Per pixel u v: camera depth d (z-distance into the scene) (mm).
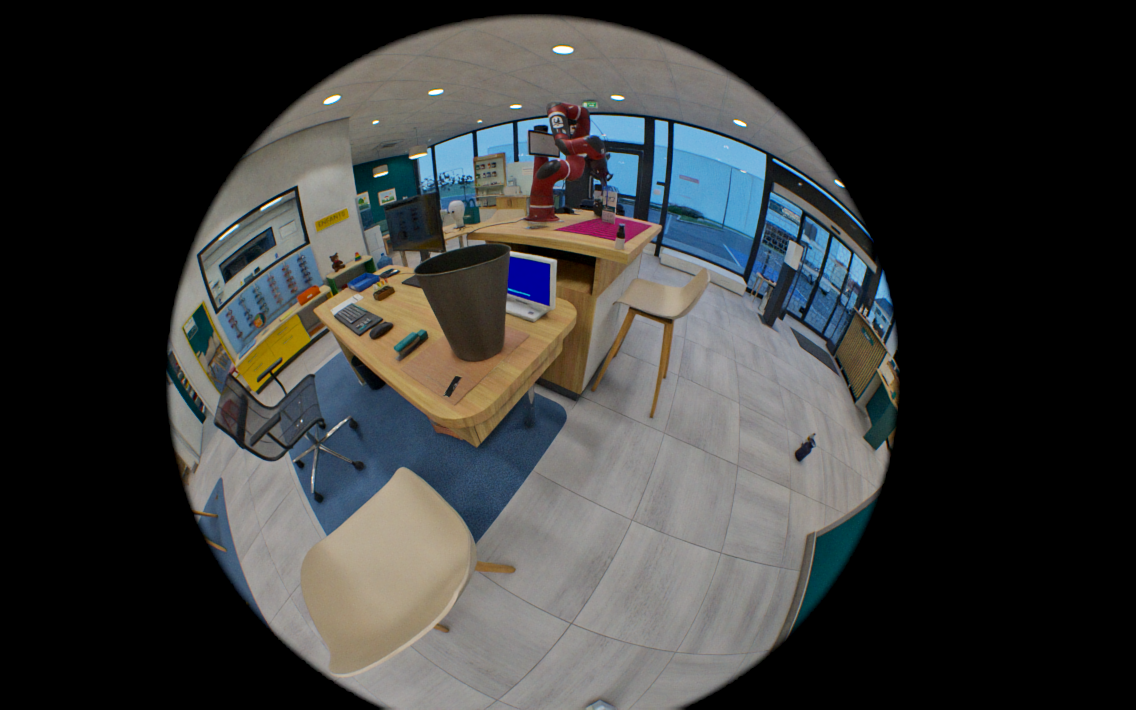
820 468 885
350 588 401
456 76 1019
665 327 1119
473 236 1091
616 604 708
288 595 429
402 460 1253
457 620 659
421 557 562
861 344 1078
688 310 939
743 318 2435
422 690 287
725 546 794
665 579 755
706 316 2378
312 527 846
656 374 1712
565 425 1430
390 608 406
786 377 1643
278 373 1830
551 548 938
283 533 737
